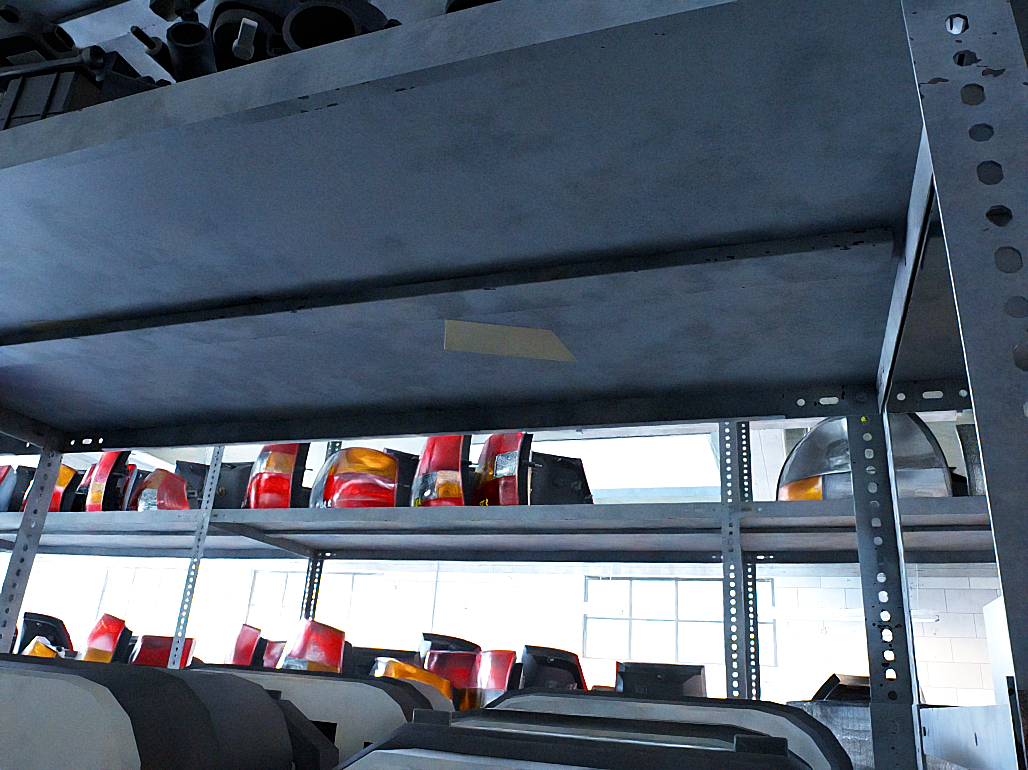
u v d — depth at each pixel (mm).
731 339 781
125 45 1194
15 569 1156
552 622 7507
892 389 848
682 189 560
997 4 311
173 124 477
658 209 585
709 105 480
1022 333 260
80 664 474
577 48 398
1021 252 270
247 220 636
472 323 786
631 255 648
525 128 511
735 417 885
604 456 5960
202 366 946
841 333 752
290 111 456
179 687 445
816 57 438
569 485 2439
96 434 1235
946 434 4806
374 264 690
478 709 566
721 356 820
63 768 400
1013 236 273
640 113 491
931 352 776
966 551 2117
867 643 766
